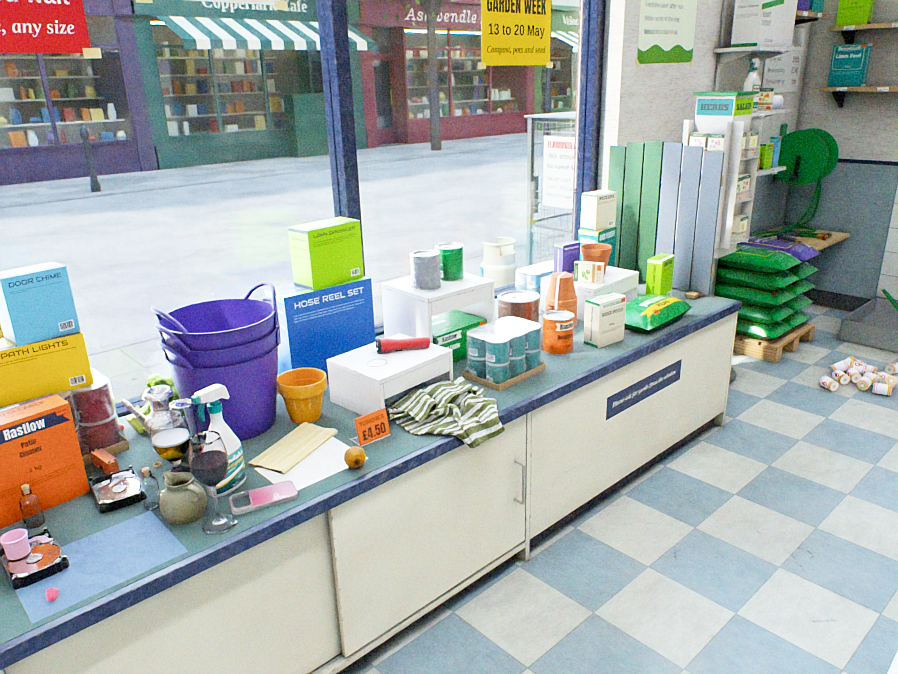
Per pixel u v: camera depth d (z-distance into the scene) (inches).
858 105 169.91
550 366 93.08
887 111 165.82
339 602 70.38
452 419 78.58
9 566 55.33
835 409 130.86
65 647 52.75
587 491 98.38
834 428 123.96
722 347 117.60
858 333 161.00
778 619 81.16
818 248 165.08
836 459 114.10
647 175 121.46
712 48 144.24
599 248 116.23
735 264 153.39
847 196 176.86
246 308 80.32
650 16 127.17
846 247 180.10
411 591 77.44
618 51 124.52
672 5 131.00
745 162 133.02
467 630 80.72
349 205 97.00
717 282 159.11
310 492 65.88
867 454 115.34
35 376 67.97
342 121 93.04
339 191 97.22
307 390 76.71
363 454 69.22
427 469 74.42
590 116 129.49
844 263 181.44
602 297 99.04
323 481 67.64
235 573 61.79
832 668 74.34
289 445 73.88
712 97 127.36
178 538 59.68
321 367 89.61
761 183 175.01
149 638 57.47
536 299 100.47
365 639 74.15
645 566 90.46
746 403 134.13
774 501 103.40
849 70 163.10
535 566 90.98
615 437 100.14
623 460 103.41
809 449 117.31
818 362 152.05
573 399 90.31
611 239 125.75
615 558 92.10
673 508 102.36
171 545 58.77
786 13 143.82
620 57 124.53
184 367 70.95
